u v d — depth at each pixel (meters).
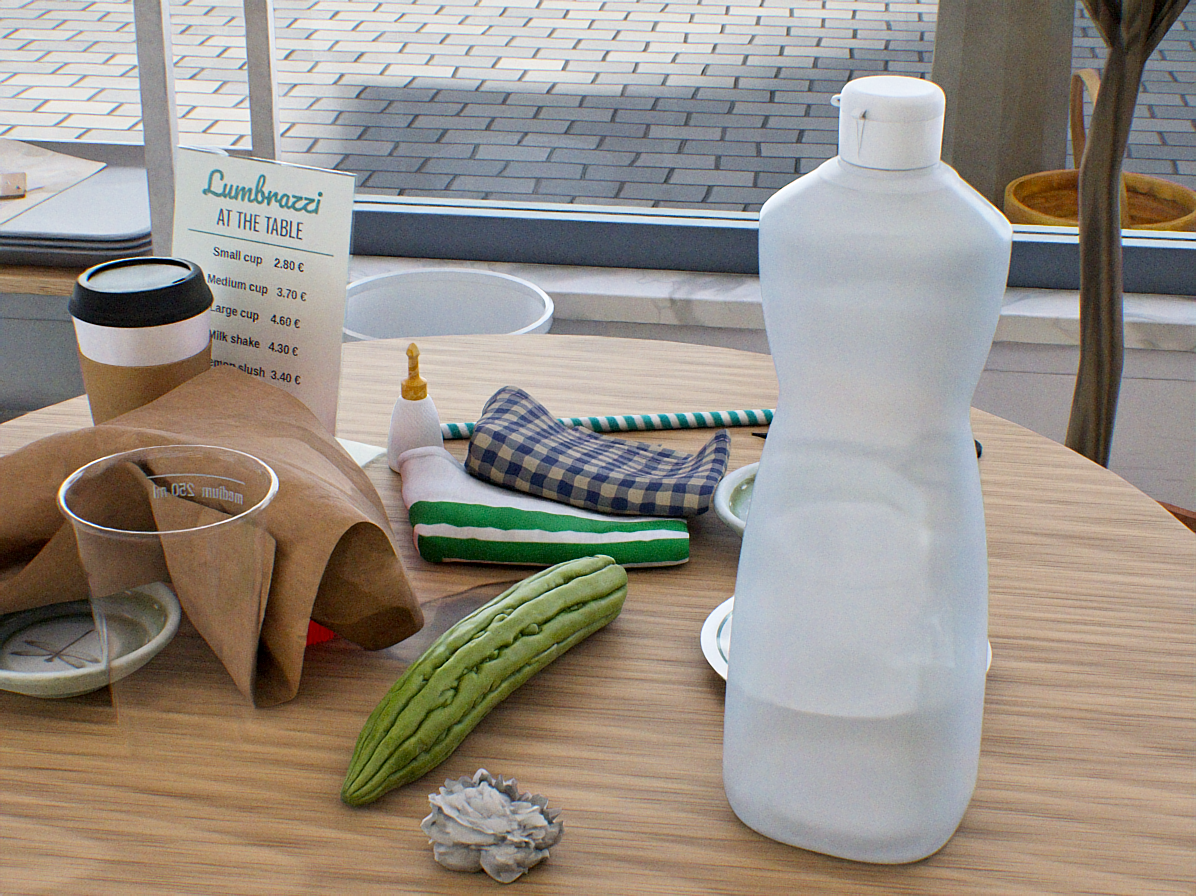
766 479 0.739
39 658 0.881
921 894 0.751
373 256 2.293
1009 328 2.147
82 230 1.961
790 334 0.710
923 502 0.715
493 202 2.303
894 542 0.718
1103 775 0.821
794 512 0.729
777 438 0.734
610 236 2.249
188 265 1.023
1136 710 0.865
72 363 2.326
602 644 0.912
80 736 0.843
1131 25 1.624
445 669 0.821
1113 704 0.869
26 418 1.131
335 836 0.781
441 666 0.827
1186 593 0.958
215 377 0.987
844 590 0.726
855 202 0.686
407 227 2.275
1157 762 0.830
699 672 0.891
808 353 0.708
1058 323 2.138
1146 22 1.636
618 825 0.788
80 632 0.902
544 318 2.034
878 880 0.758
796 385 0.720
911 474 0.713
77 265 1.911
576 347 1.230
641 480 0.998
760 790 0.766
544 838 0.756
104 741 0.839
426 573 0.971
